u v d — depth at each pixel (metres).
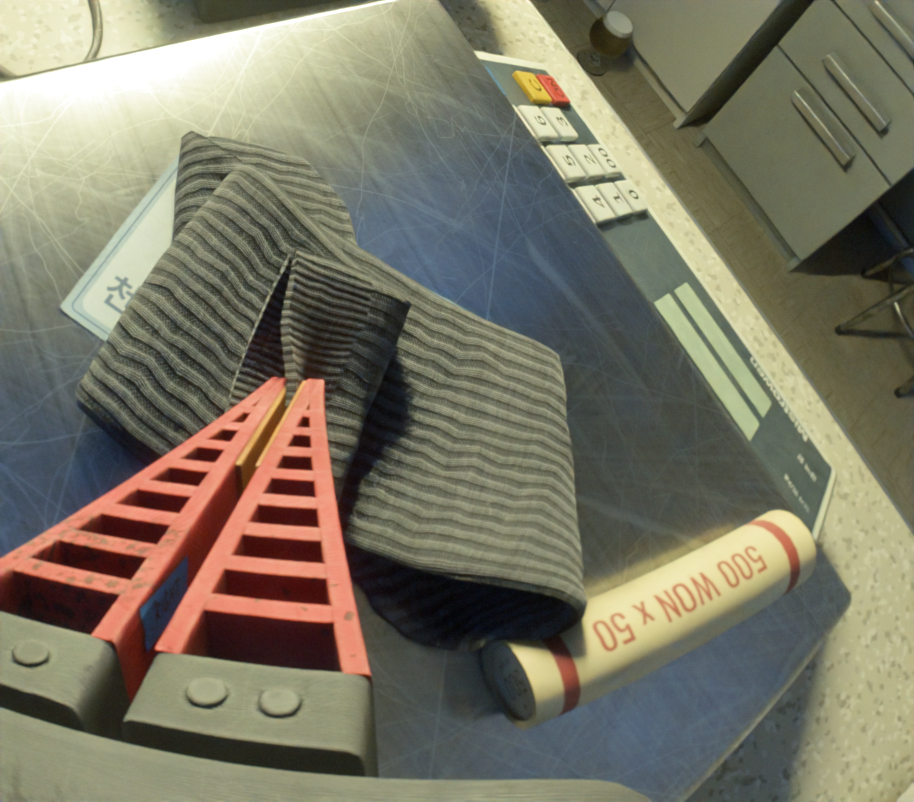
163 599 0.078
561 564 0.155
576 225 0.270
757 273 1.699
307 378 0.175
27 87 0.226
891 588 0.312
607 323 0.246
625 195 0.373
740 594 0.163
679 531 0.199
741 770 0.227
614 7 2.024
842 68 1.506
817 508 0.272
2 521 0.141
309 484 0.114
